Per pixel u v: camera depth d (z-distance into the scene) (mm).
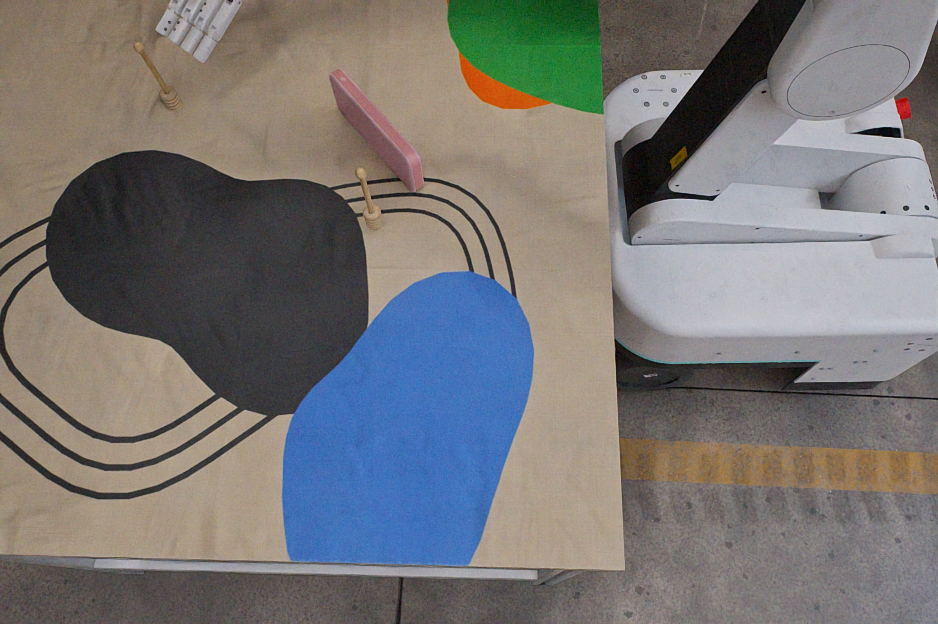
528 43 978
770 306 1211
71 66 979
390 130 848
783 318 1203
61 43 993
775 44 894
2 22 1007
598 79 956
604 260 866
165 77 970
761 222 1209
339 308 851
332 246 879
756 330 1204
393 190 904
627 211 1272
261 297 857
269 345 836
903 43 803
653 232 1224
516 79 958
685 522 1460
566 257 868
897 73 848
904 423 1520
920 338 1226
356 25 994
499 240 878
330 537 762
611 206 1284
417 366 825
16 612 1424
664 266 1240
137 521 771
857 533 1446
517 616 1405
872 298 1213
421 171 863
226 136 936
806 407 1536
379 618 1408
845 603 1402
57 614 1421
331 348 834
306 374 824
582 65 964
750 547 1441
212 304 855
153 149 931
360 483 780
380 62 972
